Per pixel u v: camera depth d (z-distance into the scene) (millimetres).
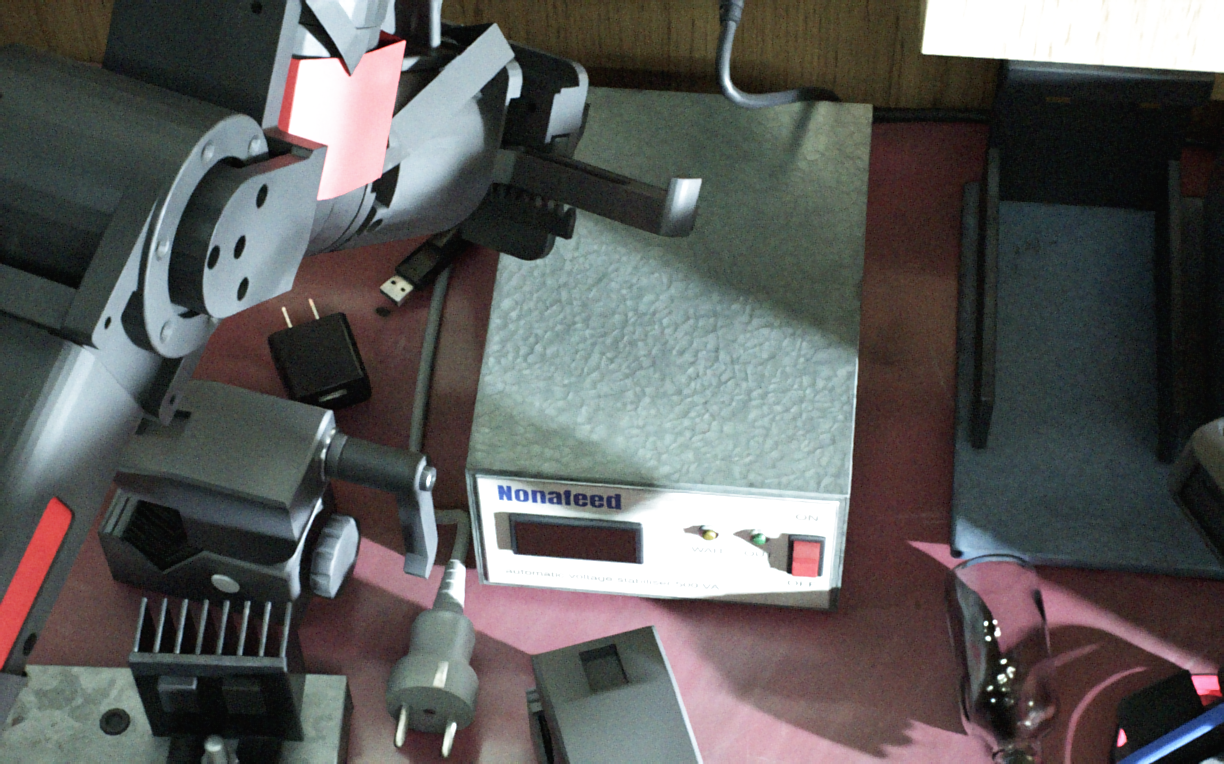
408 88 713
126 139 590
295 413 1028
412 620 1089
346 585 1084
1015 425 1122
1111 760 1036
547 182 743
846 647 1076
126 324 598
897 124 1234
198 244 594
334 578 1064
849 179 1094
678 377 1039
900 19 1188
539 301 1062
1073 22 863
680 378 1039
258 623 1090
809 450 1018
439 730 1054
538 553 1057
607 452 1020
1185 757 836
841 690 1065
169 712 1012
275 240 629
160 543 1083
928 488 1119
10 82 601
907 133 1231
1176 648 1072
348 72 658
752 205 1087
